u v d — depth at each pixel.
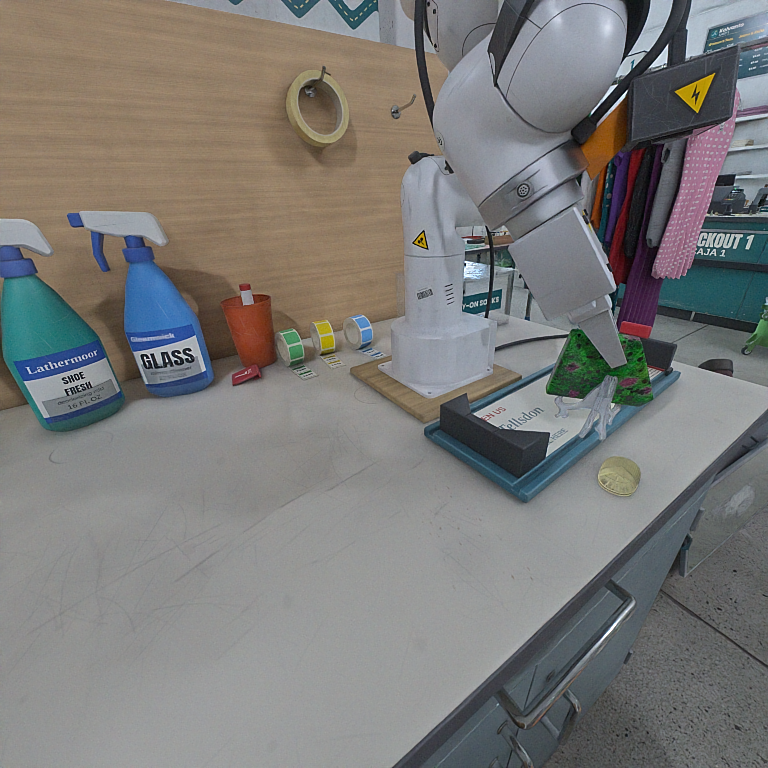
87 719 0.191
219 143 0.543
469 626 0.227
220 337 0.646
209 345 0.640
